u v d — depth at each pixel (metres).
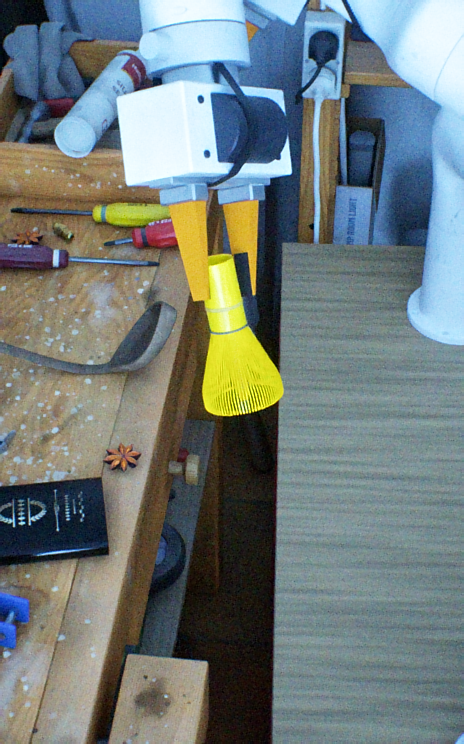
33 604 1.275
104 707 1.247
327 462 1.627
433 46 0.910
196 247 0.998
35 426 1.455
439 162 1.679
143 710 1.188
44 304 1.611
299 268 1.913
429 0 0.910
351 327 1.817
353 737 1.342
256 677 2.274
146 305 1.613
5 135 1.872
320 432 1.665
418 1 0.920
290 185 2.686
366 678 1.395
